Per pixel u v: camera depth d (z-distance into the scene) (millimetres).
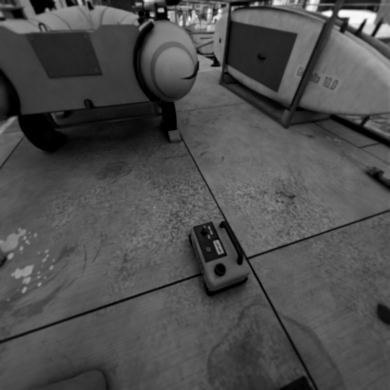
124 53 875
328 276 762
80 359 579
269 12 1729
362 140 1587
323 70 1360
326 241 880
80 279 754
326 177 1226
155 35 845
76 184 1177
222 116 1965
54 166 1317
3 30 709
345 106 1276
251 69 2157
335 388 533
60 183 1184
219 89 2678
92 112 2048
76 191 1130
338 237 895
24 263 803
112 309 677
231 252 685
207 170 1282
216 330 632
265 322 648
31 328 636
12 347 600
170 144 1540
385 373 556
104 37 812
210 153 1440
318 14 1649
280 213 1004
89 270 781
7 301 696
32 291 721
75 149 1484
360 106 1189
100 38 811
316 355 585
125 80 958
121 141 1578
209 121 1873
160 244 869
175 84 846
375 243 872
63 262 806
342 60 1226
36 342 609
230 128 1757
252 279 754
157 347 600
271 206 1041
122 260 812
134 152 1451
